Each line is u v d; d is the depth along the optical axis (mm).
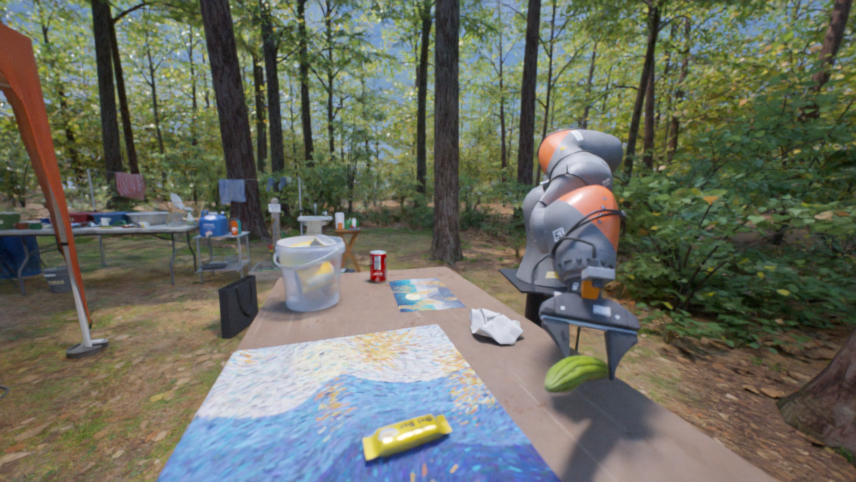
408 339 650
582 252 477
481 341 649
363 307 828
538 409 446
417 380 508
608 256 470
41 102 1672
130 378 1719
